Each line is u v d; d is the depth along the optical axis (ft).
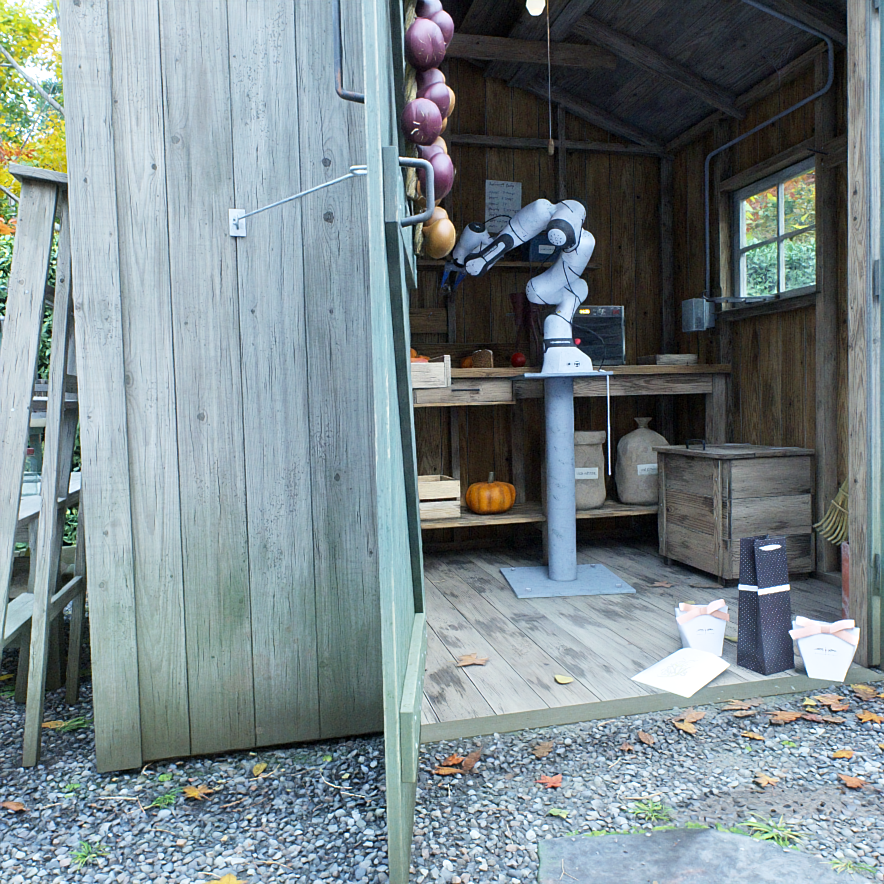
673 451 10.003
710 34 9.641
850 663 6.134
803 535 9.250
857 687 5.956
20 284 4.836
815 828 4.085
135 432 4.859
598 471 11.036
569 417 9.464
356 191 5.140
